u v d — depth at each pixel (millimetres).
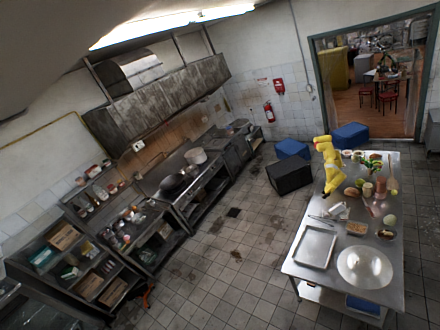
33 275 1793
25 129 2040
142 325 2266
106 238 2610
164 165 3469
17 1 128
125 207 3027
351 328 1661
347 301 1595
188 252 3033
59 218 1969
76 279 2098
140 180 3110
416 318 1575
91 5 179
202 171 3371
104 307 2451
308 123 4170
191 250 3048
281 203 3260
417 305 1636
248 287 2305
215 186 3900
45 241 2216
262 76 4005
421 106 2894
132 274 2788
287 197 3323
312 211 1979
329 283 1381
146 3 237
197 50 3975
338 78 6052
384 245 1454
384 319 1375
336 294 1775
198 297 2382
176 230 3236
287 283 2197
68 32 222
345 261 1434
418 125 3078
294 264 1598
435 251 1912
